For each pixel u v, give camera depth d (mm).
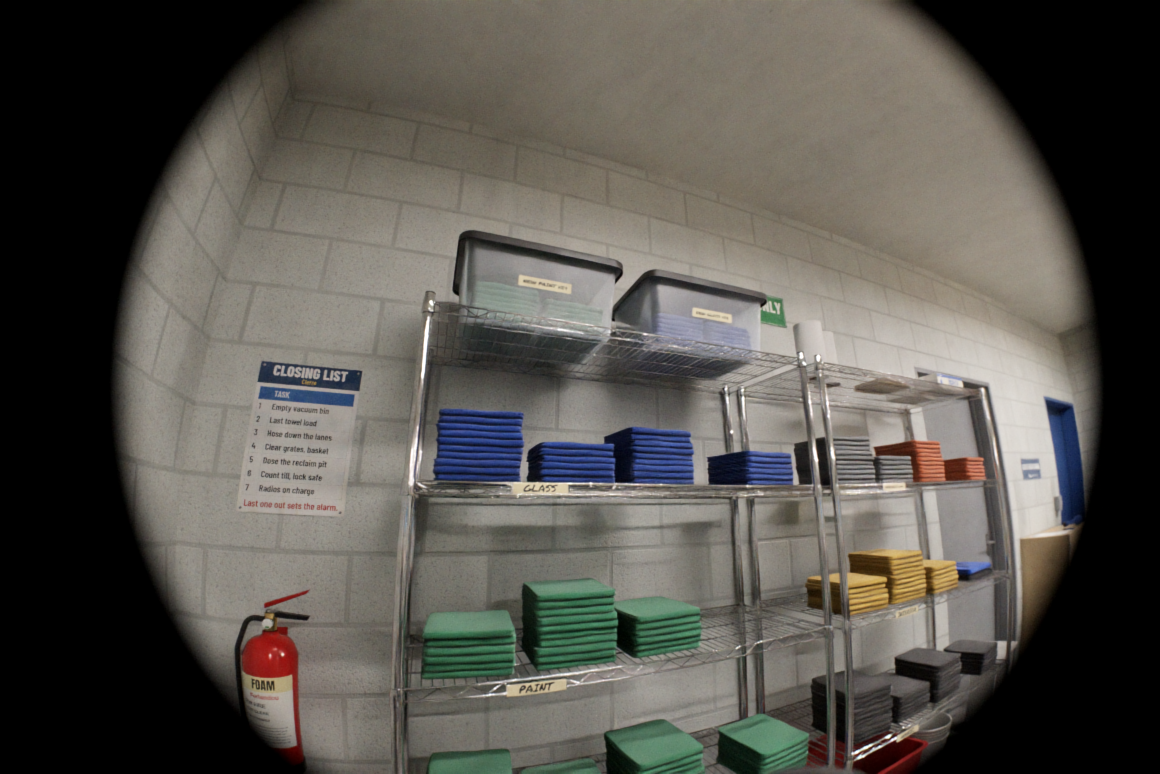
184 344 1017
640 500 1553
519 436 1026
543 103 1623
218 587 1014
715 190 2119
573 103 1627
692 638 1067
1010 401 2850
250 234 1275
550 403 1521
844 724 1213
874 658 1774
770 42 1354
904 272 2654
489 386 1455
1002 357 2963
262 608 1047
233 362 1174
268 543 1097
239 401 1157
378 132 1537
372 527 1214
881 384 1732
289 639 981
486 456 993
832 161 1893
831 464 1357
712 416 1769
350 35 1272
